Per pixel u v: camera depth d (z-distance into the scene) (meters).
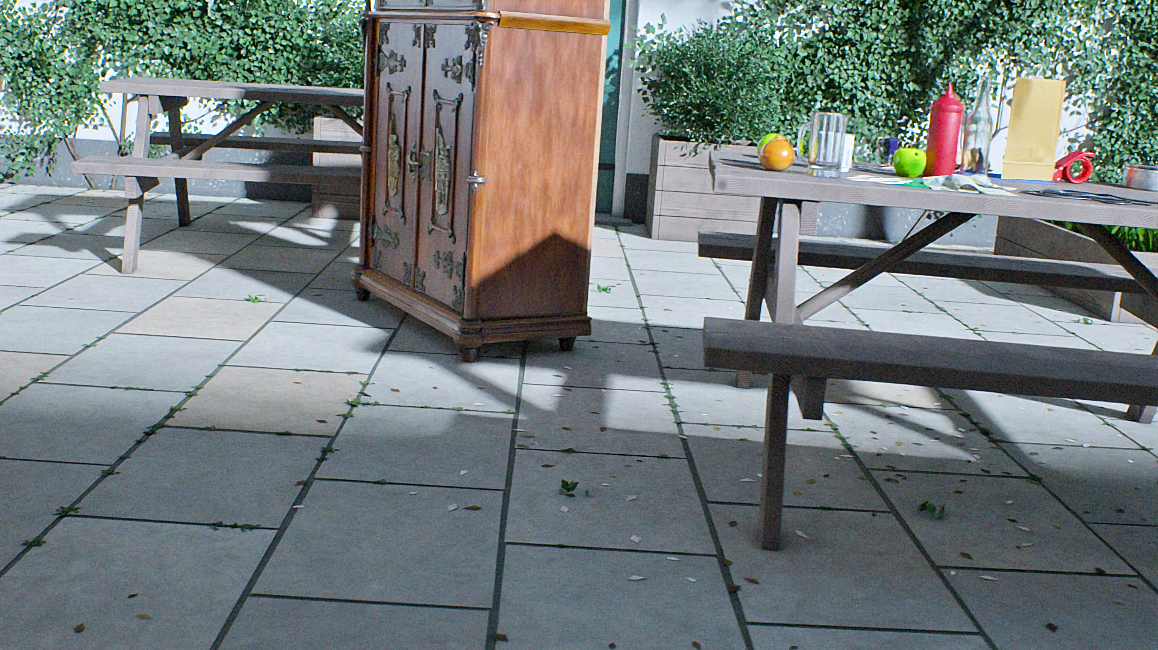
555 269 3.923
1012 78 7.081
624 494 2.765
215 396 3.280
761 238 3.368
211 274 4.894
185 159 5.364
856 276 3.034
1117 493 2.994
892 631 2.175
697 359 4.056
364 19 4.354
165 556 2.268
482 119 3.646
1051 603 2.329
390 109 4.287
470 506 2.621
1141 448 3.388
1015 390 2.267
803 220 2.685
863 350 2.361
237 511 2.507
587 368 3.843
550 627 2.101
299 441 2.967
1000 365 2.316
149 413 3.095
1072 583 2.430
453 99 3.838
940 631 2.186
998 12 6.889
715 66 6.514
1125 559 2.571
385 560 2.324
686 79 6.846
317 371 3.601
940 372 2.273
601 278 5.392
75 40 6.880
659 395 3.593
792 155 2.830
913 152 2.932
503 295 3.845
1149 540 2.690
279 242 5.741
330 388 3.432
